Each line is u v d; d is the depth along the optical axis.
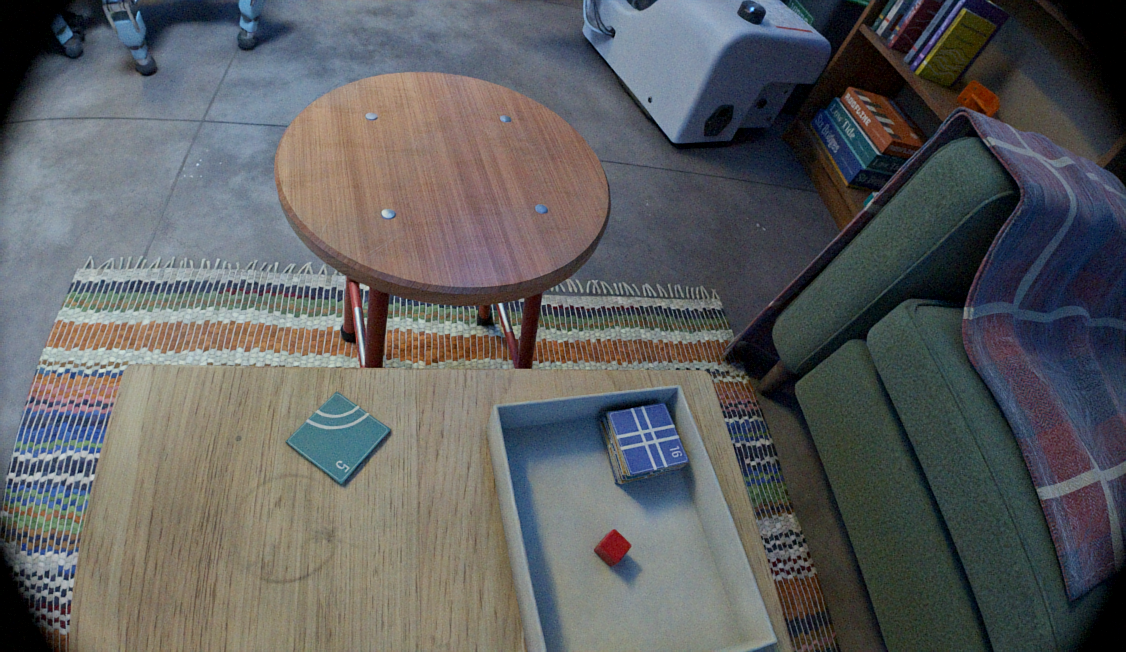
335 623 0.295
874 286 0.703
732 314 1.147
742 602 0.345
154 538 0.291
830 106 1.499
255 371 0.368
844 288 0.749
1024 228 0.533
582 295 1.065
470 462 0.373
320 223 0.413
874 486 0.707
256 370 0.368
